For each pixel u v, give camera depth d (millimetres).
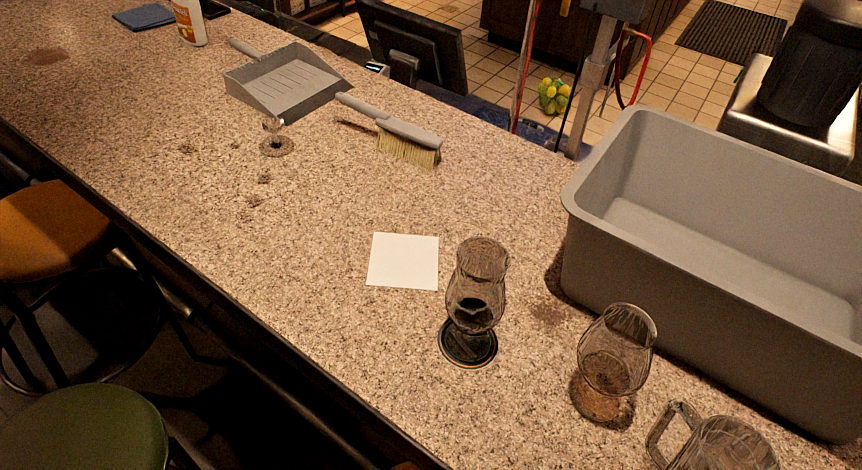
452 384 734
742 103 958
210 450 1743
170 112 1168
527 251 937
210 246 887
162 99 1204
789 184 873
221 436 1779
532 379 750
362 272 871
